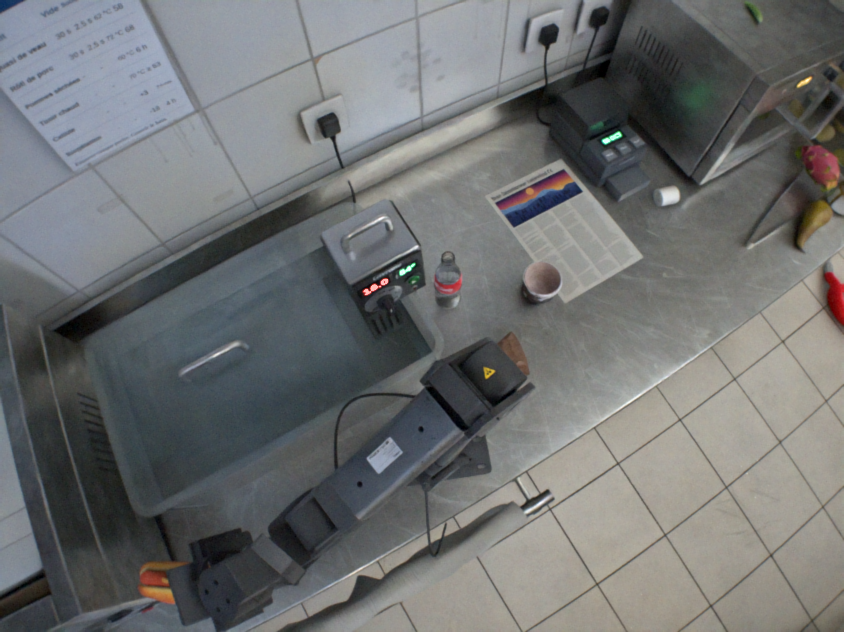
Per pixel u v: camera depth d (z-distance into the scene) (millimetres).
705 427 1761
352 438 894
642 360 936
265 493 860
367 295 693
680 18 864
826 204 993
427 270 1016
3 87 513
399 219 682
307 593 797
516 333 962
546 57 1019
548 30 946
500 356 545
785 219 1050
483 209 1068
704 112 939
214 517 844
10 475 630
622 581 1577
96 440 775
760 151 1095
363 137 1007
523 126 1153
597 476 1711
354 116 943
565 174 1098
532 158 1117
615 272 1005
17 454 592
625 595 1559
